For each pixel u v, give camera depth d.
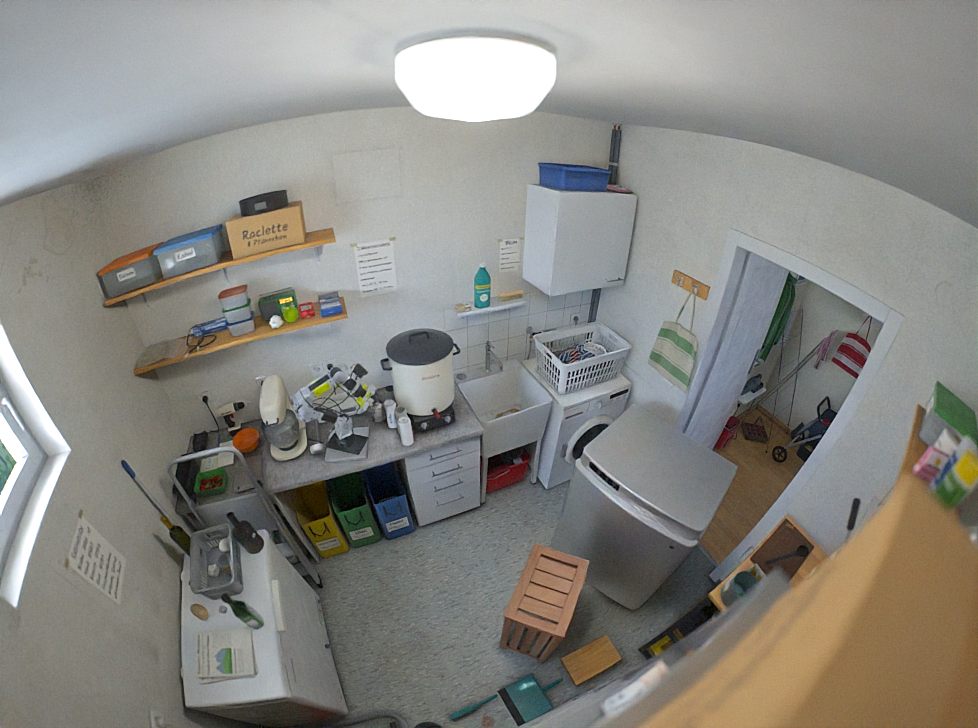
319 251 1.681
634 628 1.785
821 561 1.136
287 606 1.303
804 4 0.132
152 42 0.187
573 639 1.763
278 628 1.069
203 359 1.646
